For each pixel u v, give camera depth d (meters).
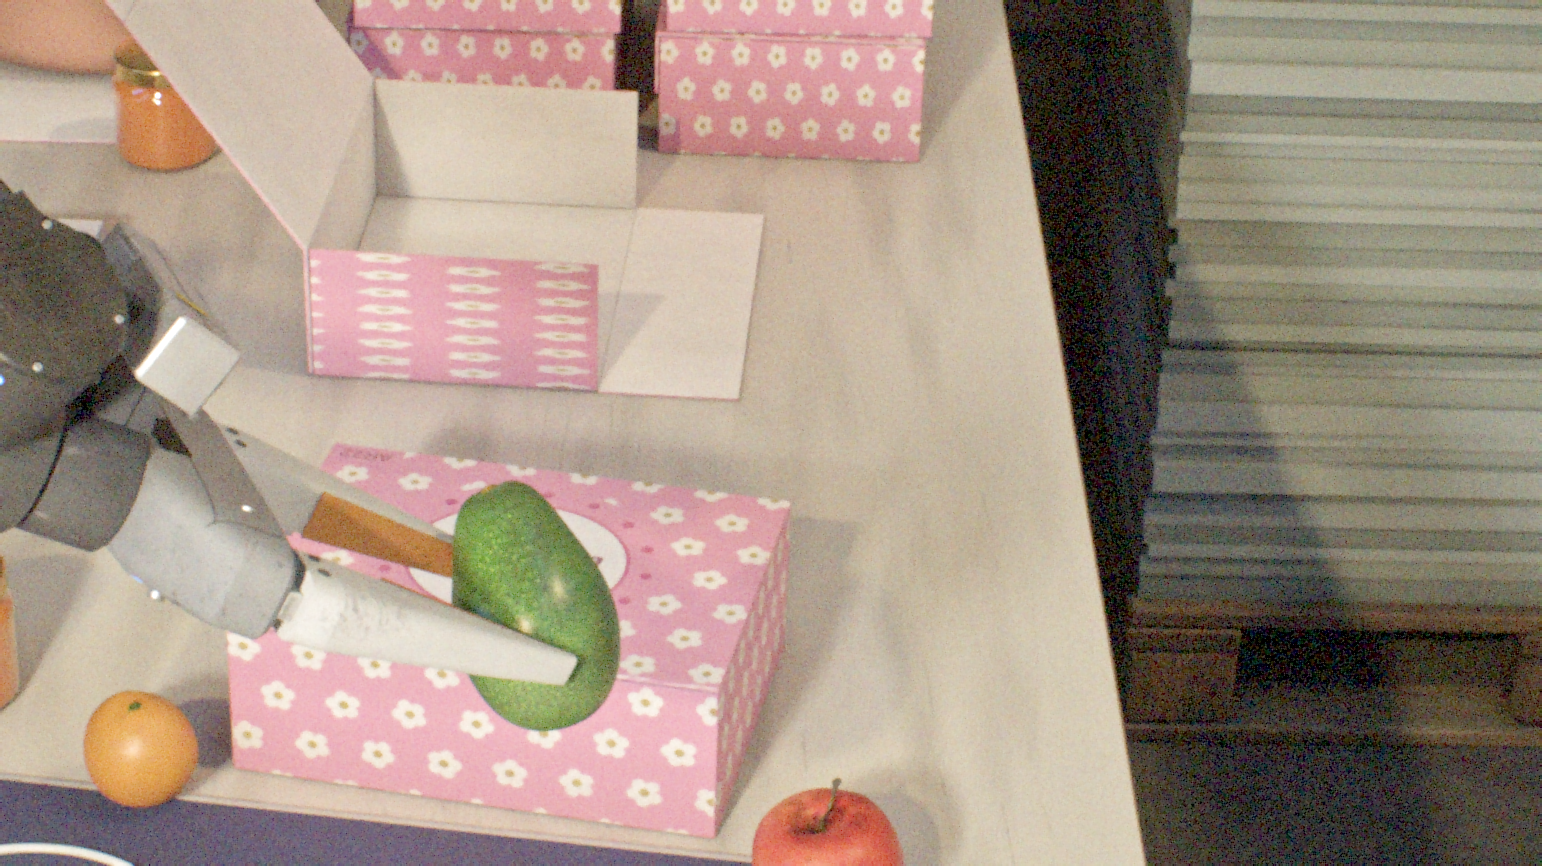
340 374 1.911
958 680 1.678
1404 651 3.312
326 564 1.144
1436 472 3.048
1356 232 2.946
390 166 2.092
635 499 1.658
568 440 1.863
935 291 2.022
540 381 1.906
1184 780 3.122
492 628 1.181
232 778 1.592
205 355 1.104
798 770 1.611
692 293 2.006
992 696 1.667
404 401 1.894
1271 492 3.056
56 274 1.077
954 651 1.700
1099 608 1.736
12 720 1.625
